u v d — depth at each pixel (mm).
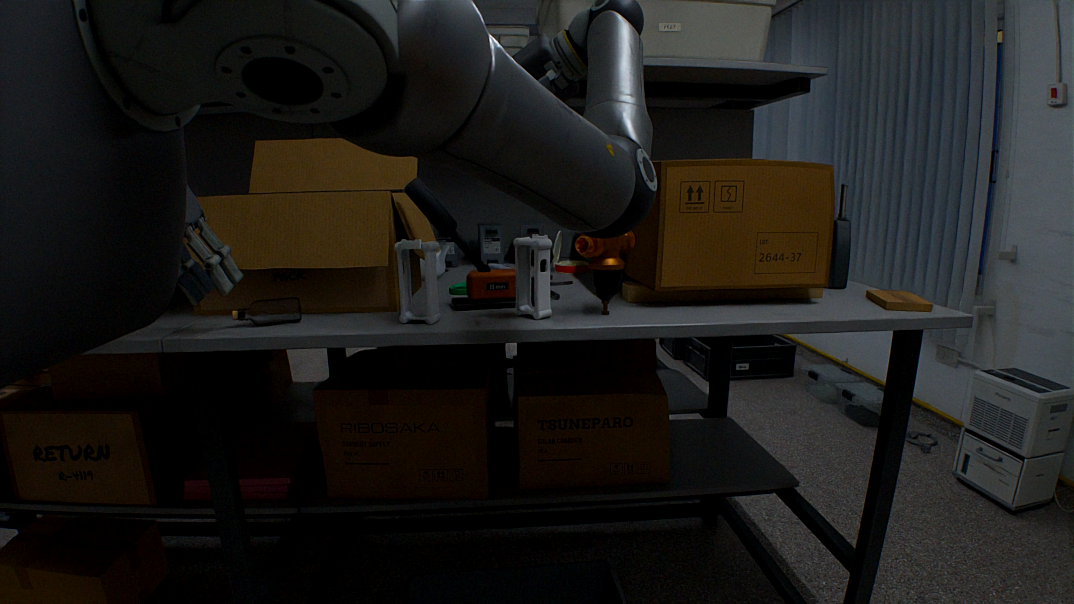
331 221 892
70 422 1276
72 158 216
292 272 926
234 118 1536
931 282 2621
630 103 559
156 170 279
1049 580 1528
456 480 1388
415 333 814
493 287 956
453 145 333
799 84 1314
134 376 1357
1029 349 2136
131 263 274
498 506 1440
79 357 1315
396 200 923
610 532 1969
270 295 934
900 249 2826
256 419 1893
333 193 897
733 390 3349
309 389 2198
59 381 1317
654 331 841
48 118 199
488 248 1496
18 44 178
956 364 2549
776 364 3541
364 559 1826
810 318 870
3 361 203
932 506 2029
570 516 1815
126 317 288
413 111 288
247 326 856
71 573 1384
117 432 1291
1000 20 2201
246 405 1878
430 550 1877
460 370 1466
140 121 259
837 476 2303
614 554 1847
